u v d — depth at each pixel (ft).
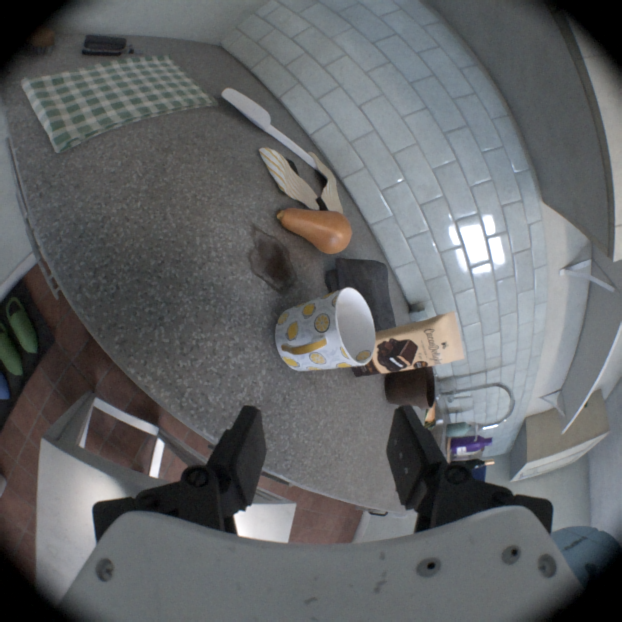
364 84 1.136
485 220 1.512
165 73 0.533
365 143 1.515
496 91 0.681
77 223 0.349
